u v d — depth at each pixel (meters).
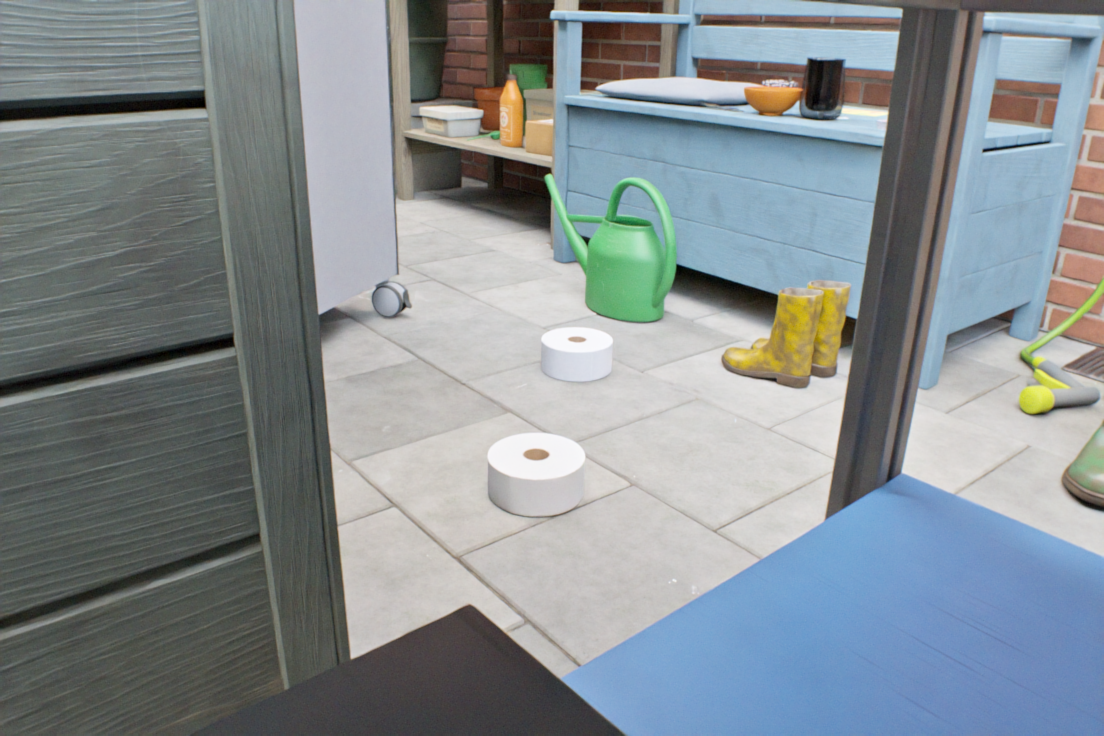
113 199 0.424
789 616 0.573
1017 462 1.278
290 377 0.510
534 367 1.605
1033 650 0.540
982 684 0.512
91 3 0.391
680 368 1.616
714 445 1.321
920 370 0.724
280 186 0.470
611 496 1.172
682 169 1.893
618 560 1.031
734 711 0.491
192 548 0.510
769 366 1.553
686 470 1.245
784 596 0.593
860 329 0.714
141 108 0.436
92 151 0.411
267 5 0.436
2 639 0.453
